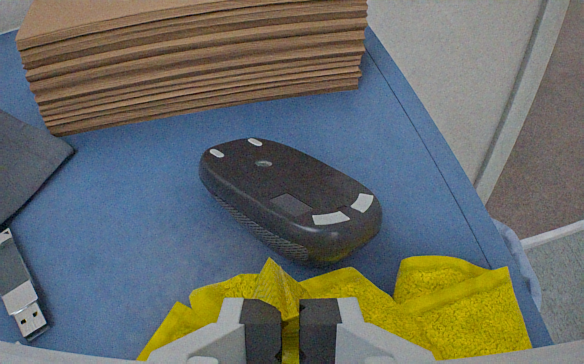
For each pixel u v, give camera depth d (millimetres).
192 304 132
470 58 634
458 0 553
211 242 267
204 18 282
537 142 1623
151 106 324
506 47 631
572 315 1157
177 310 233
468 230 273
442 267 235
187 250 263
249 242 267
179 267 255
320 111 340
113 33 273
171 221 276
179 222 275
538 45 621
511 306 219
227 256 261
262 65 323
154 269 254
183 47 295
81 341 223
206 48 302
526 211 1409
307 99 349
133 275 251
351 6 301
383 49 396
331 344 105
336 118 335
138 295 243
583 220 1382
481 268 246
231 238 269
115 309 236
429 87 661
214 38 295
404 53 604
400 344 91
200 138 321
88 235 267
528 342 208
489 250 263
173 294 244
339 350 104
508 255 261
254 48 309
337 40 318
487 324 210
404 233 272
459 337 206
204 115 336
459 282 230
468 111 719
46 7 283
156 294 244
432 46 604
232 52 307
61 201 283
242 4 282
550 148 1604
